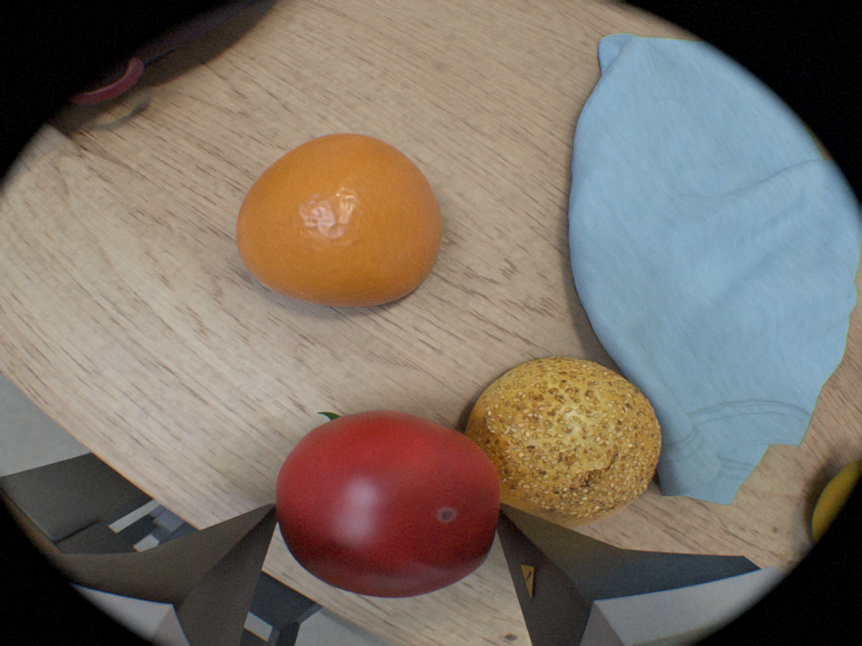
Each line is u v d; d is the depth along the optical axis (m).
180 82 0.156
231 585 0.074
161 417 0.141
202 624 0.058
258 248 0.113
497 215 0.166
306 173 0.103
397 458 0.090
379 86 0.167
